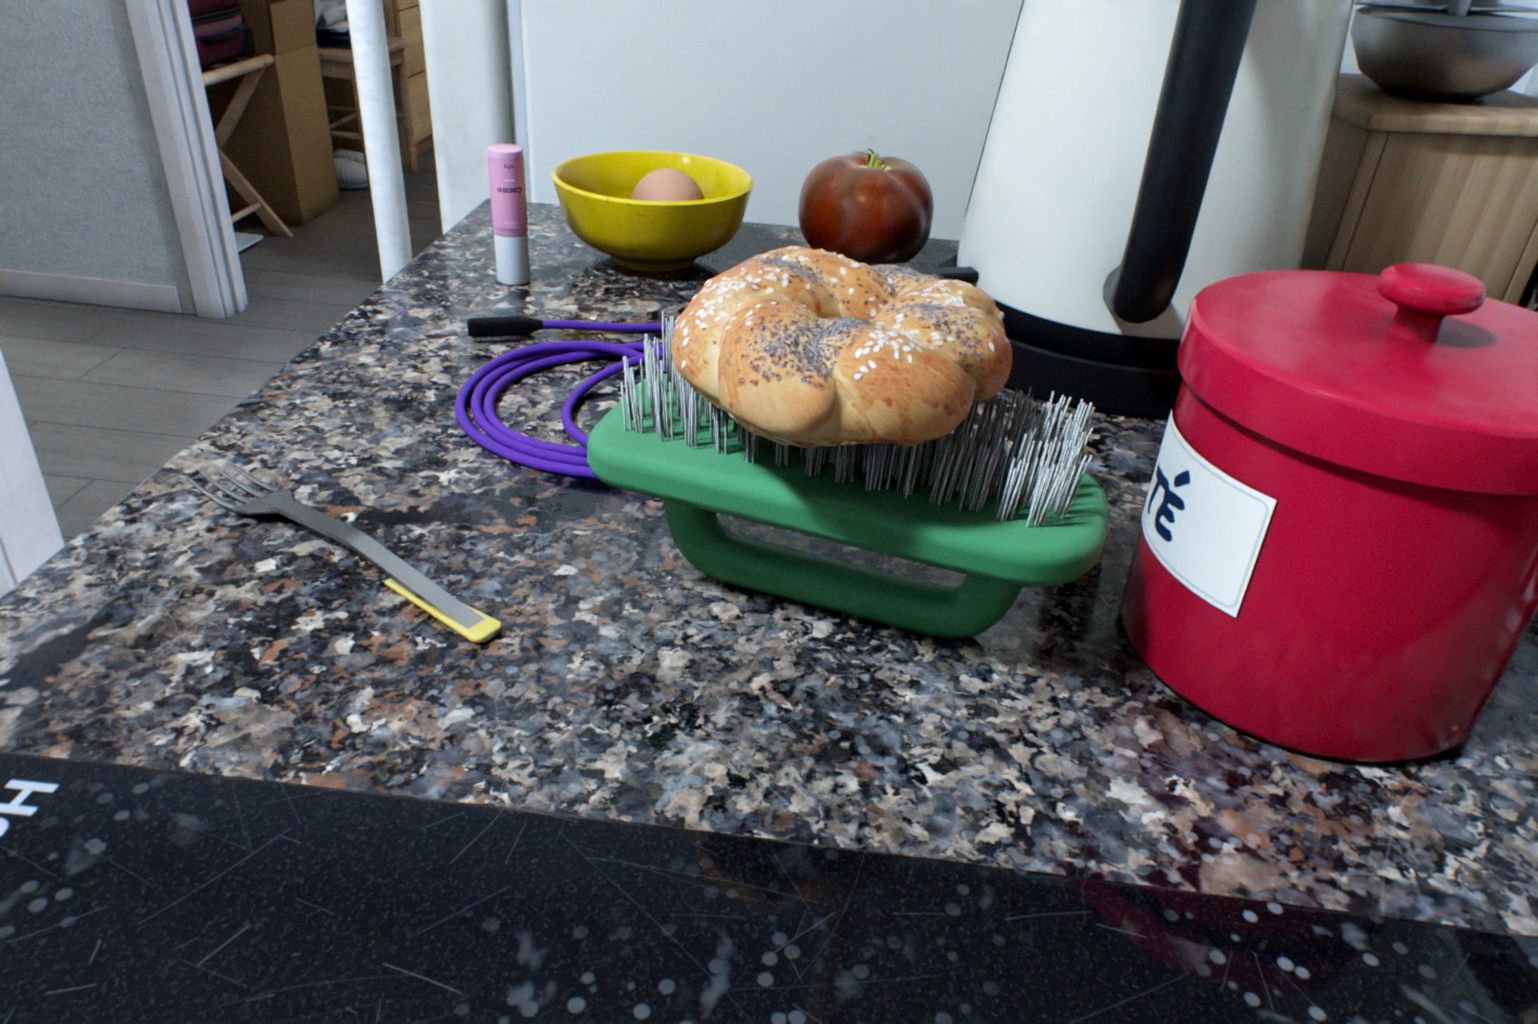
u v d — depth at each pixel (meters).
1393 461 0.254
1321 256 0.557
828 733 0.300
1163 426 0.479
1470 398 0.257
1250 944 0.242
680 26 0.666
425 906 0.237
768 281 0.292
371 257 3.262
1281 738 0.302
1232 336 0.284
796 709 0.307
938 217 0.708
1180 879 0.264
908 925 0.240
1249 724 0.305
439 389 0.467
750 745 0.294
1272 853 0.273
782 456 0.317
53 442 2.220
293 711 0.295
